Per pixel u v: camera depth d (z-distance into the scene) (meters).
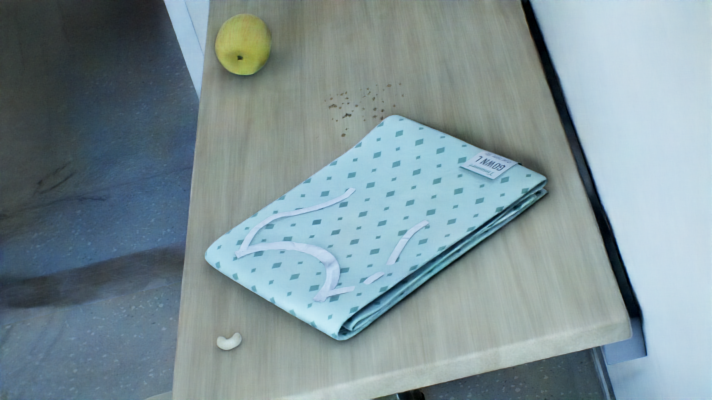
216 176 1.720
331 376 1.354
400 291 1.412
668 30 0.740
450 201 1.513
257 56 1.881
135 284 2.951
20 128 3.695
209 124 1.834
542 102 1.668
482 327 1.357
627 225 1.259
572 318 1.334
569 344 1.327
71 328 2.878
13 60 4.073
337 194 1.587
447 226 1.476
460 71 1.779
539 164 1.562
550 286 1.382
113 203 3.250
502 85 1.724
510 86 1.717
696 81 0.689
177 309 2.837
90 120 3.628
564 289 1.372
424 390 2.449
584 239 1.429
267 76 1.903
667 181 0.897
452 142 1.590
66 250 3.133
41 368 2.791
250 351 1.419
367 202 1.559
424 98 1.746
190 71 2.655
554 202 1.495
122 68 3.835
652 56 0.826
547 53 1.818
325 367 1.368
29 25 4.259
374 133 1.649
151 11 4.104
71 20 4.205
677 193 0.862
